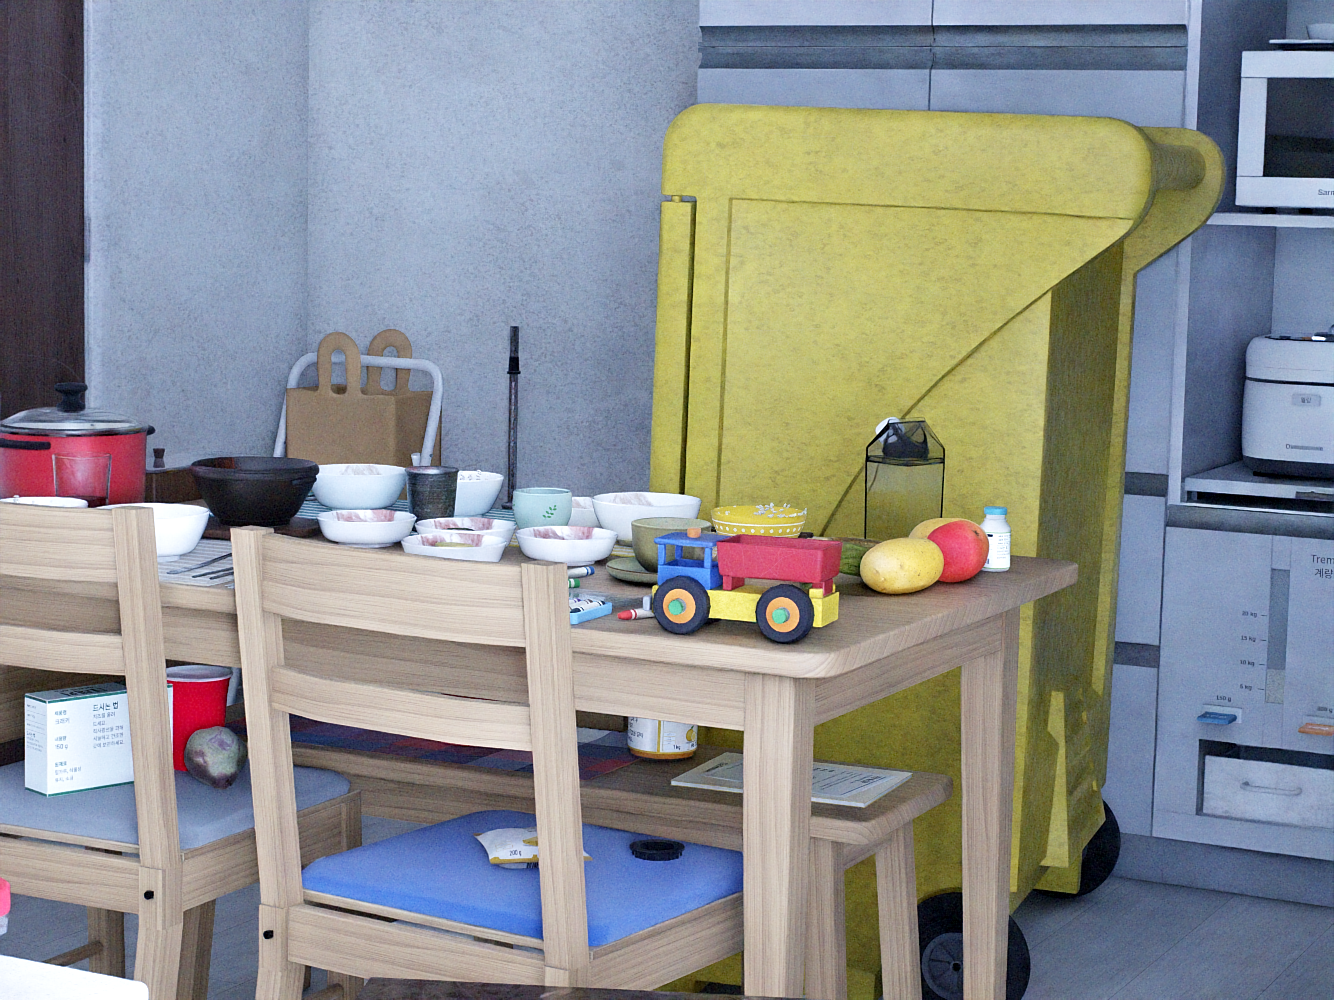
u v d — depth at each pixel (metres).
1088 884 4.614
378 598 2.764
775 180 3.850
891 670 3.042
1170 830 4.655
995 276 3.781
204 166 5.688
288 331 6.000
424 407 5.685
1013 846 3.877
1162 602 4.624
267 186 5.891
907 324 3.828
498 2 5.762
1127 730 4.673
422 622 2.735
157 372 5.599
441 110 5.851
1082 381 4.186
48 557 3.055
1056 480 4.040
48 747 3.263
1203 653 4.599
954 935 3.877
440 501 3.520
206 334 5.737
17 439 3.547
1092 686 4.485
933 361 3.822
